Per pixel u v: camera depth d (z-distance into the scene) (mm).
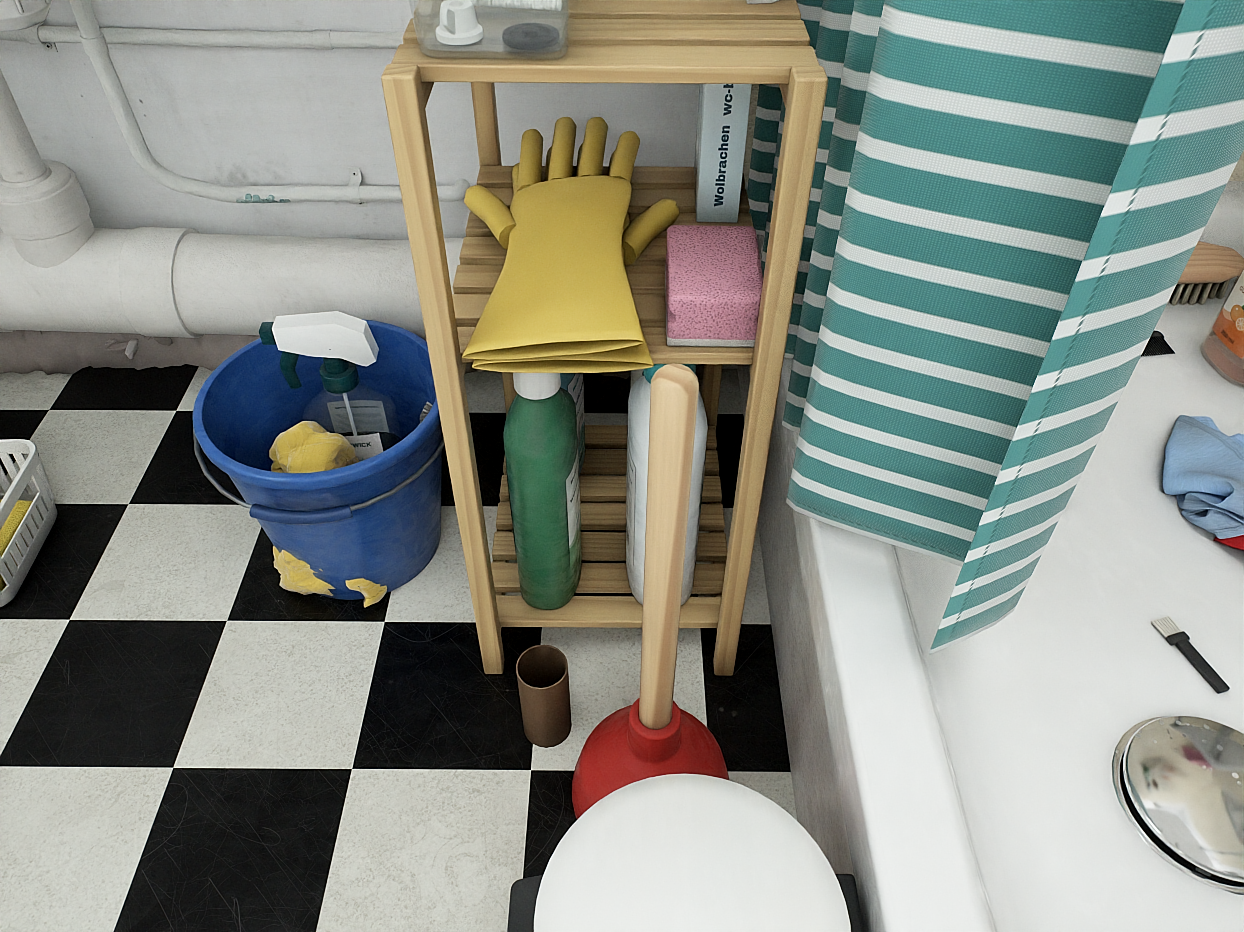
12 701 868
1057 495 516
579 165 758
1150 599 688
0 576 942
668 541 558
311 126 1001
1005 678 640
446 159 1027
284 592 958
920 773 543
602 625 867
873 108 461
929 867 505
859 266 517
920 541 629
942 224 481
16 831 782
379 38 915
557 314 625
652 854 515
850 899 521
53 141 1015
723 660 871
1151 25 392
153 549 998
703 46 527
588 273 650
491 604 813
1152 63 400
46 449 1106
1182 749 591
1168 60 336
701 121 720
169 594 956
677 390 478
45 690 877
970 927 483
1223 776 577
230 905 740
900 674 590
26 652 906
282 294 1003
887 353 545
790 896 503
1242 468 759
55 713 860
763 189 890
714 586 892
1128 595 690
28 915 734
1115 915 531
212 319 1020
